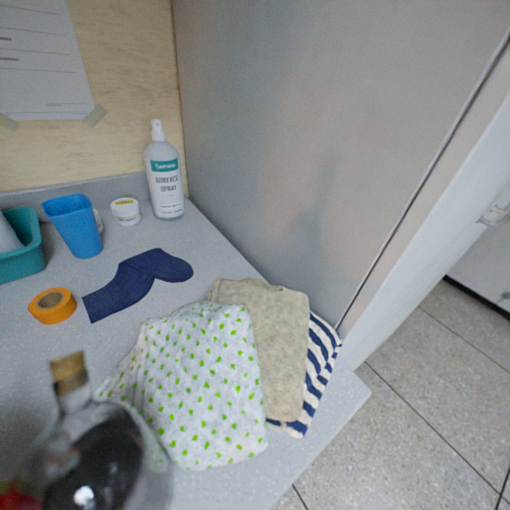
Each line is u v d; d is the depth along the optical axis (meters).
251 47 0.308
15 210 0.424
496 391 1.234
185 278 0.418
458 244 0.546
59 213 0.406
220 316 0.257
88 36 0.400
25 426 0.247
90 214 0.390
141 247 0.470
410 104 0.191
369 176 0.237
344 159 0.253
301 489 0.886
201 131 0.489
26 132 0.422
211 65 0.389
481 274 1.593
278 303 0.307
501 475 0.974
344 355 0.459
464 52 0.159
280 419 0.239
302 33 0.246
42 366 0.292
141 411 0.232
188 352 0.255
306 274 0.365
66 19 0.375
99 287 0.388
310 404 0.268
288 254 0.385
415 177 0.205
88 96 0.441
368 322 0.384
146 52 0.455
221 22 0.338
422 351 1.366
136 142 0.532
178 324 0.275
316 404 0.272
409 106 0.192
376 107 0.212
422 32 0.172
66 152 0.470
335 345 0.314
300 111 0.278
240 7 0.301
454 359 1.348
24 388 0.272
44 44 0.376
